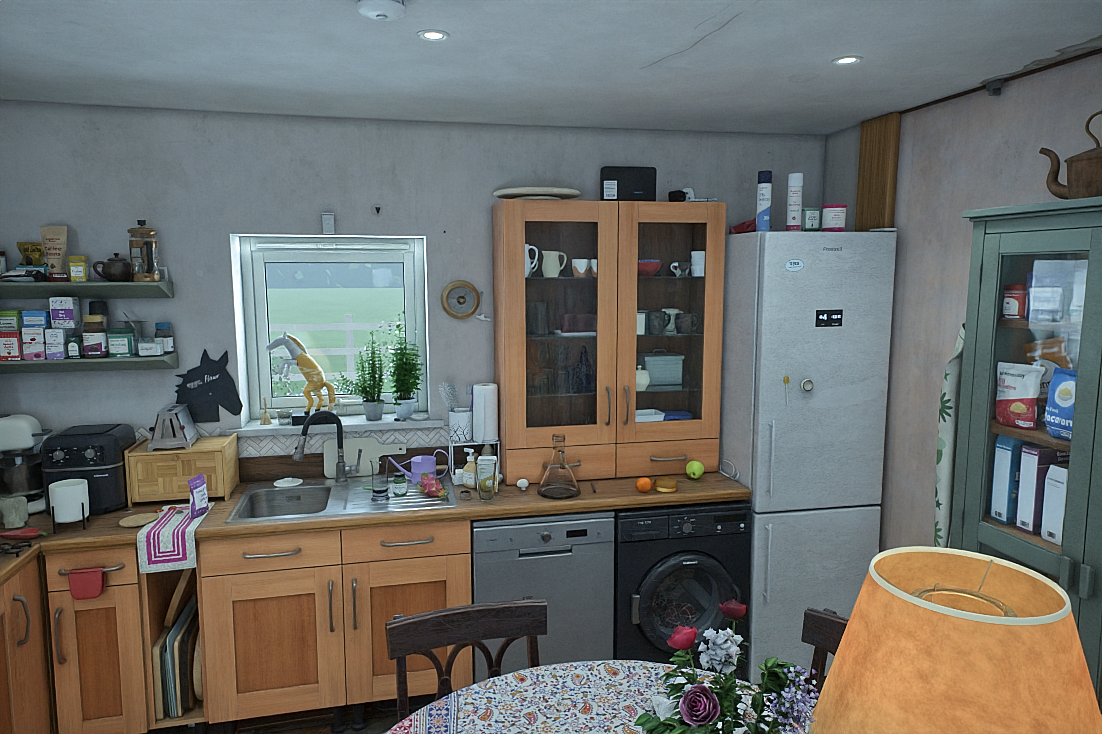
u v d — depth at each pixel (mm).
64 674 2653
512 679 1960
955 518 2378
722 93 2753
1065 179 2398
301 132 3145
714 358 3311
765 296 2989
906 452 3150
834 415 3124
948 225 2882
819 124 3368
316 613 2814
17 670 2444
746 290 3129
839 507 3211
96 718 2703
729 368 3307
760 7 1858
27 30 2060
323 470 3326
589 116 3146
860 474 3187
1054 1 1863
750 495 3122
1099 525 1910
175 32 2054
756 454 3088
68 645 2644
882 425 3179
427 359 3503
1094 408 1910
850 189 3470
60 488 2636
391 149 3229
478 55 2250
